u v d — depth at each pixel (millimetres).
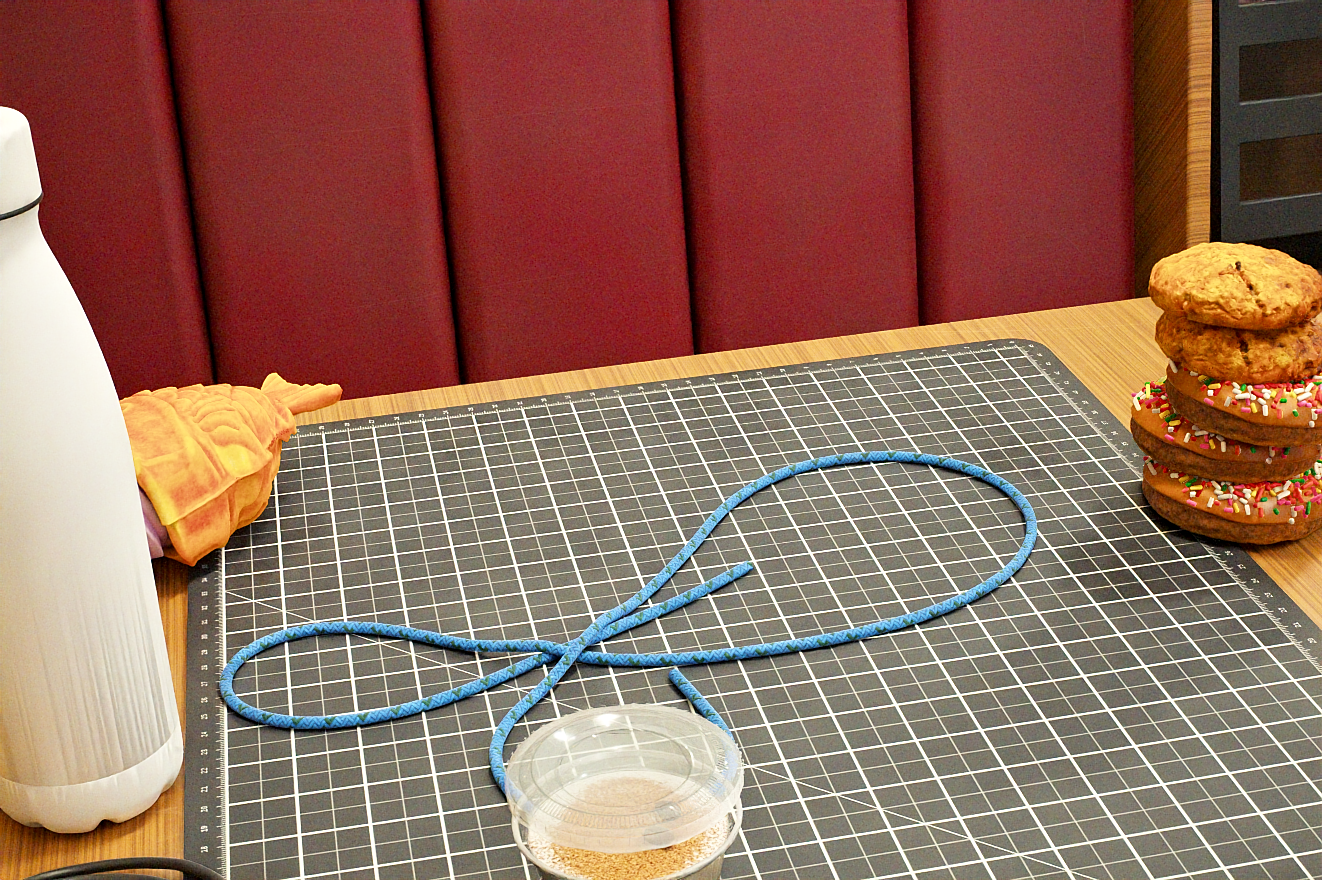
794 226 1541
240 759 779
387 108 1454
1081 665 810
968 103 1540
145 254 1450
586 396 1069
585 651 827
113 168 1428
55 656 704
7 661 704
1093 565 882
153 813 755
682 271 1539
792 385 1069
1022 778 743
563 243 1509
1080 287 1604
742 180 1523
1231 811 719
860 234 1554
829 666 819
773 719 786
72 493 686
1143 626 834
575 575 896
